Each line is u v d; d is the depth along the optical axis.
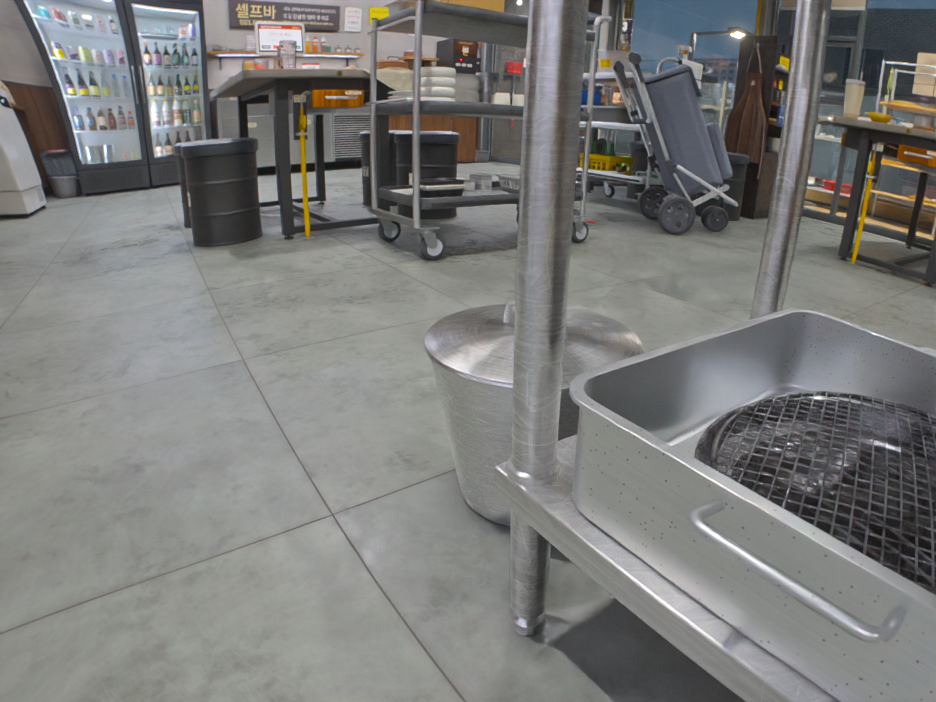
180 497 0.647
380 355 1.123
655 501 0.335
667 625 0.330
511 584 0.503
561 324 0.386
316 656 0.469
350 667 0.464
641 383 0.438
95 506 0.599
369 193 3.055
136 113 4.017
